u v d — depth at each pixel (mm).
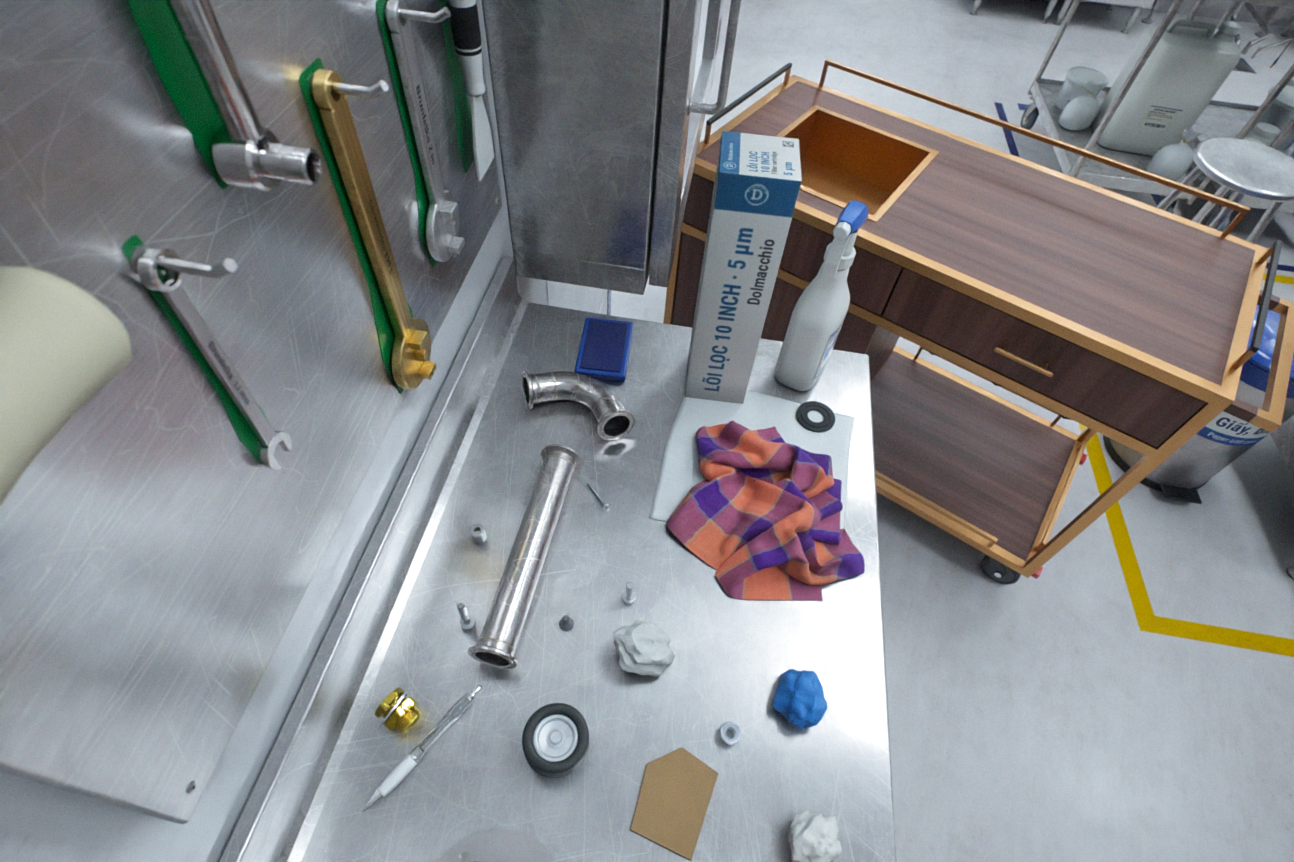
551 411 881
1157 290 1279
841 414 904
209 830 489
